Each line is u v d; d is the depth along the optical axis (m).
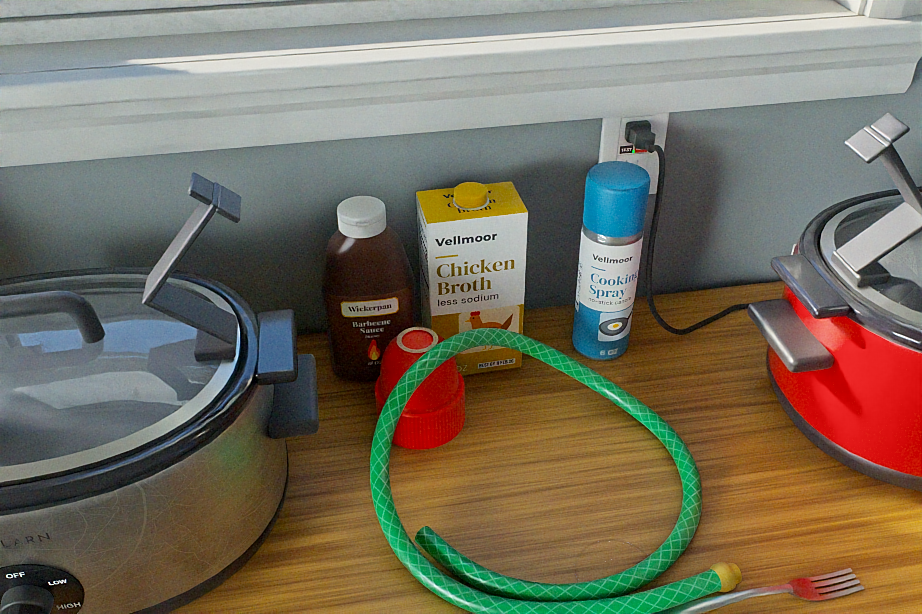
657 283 1.010
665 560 0.684
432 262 0.797
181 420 0.591
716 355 0.912
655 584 0.684
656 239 0.972
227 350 0.637
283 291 0.926
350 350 0.850
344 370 0.868
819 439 0.769
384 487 0.707
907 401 0.691
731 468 0.783
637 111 0.861
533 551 0.711
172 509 0.592
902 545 0.713
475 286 0.823
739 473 0.778
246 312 0.694
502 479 0.774
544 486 0.767
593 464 0.788
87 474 0.555
